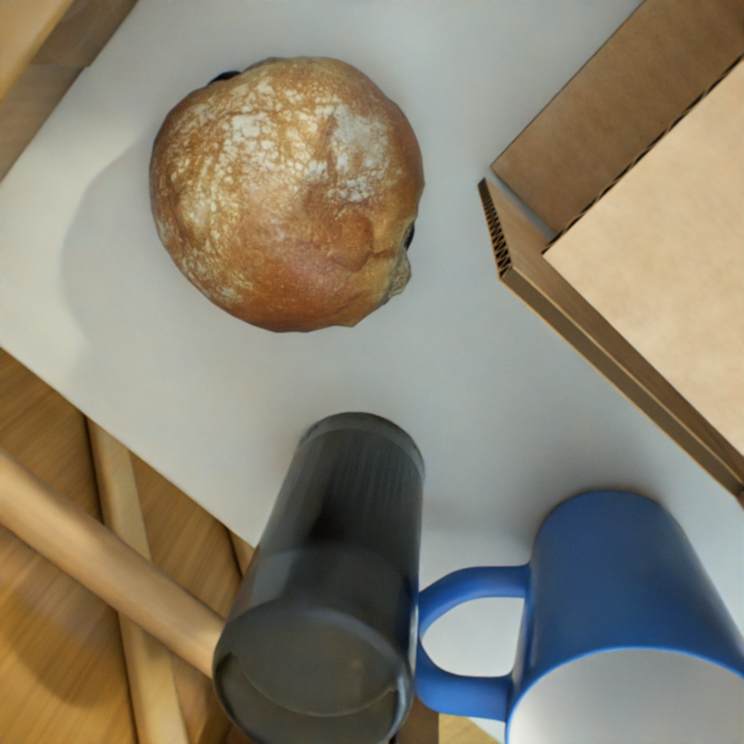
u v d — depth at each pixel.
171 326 0.313
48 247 0.305
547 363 0.303
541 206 0.276
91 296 0.311
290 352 0.312
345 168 0.229
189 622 0.360
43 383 0.482
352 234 0.239
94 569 0.349
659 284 0.128
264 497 0.341
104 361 0.322
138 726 0.349
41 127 0.286
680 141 0.119
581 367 0.303
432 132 0.273
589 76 0.257
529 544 0.337
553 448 0.318
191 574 0.456
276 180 0.223
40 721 0.324
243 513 0.346
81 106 0.282
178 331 0.314
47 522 0.344
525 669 0.239
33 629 0.353
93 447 0.462
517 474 0.324
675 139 0.119
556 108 0.262
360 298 0.255
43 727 0.324
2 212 0.301
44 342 0.322
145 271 0.305
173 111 0.247
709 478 0.316
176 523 0.479
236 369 0.318
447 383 0.311
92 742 0.335
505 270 0.143
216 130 0.228
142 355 0.319
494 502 0.331
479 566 0.324
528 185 0.274
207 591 0.455
